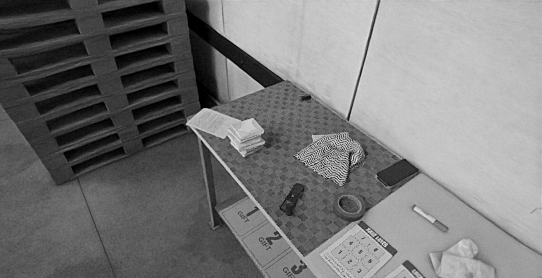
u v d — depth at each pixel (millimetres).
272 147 1348
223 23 2192
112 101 2169
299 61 1665
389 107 1305
